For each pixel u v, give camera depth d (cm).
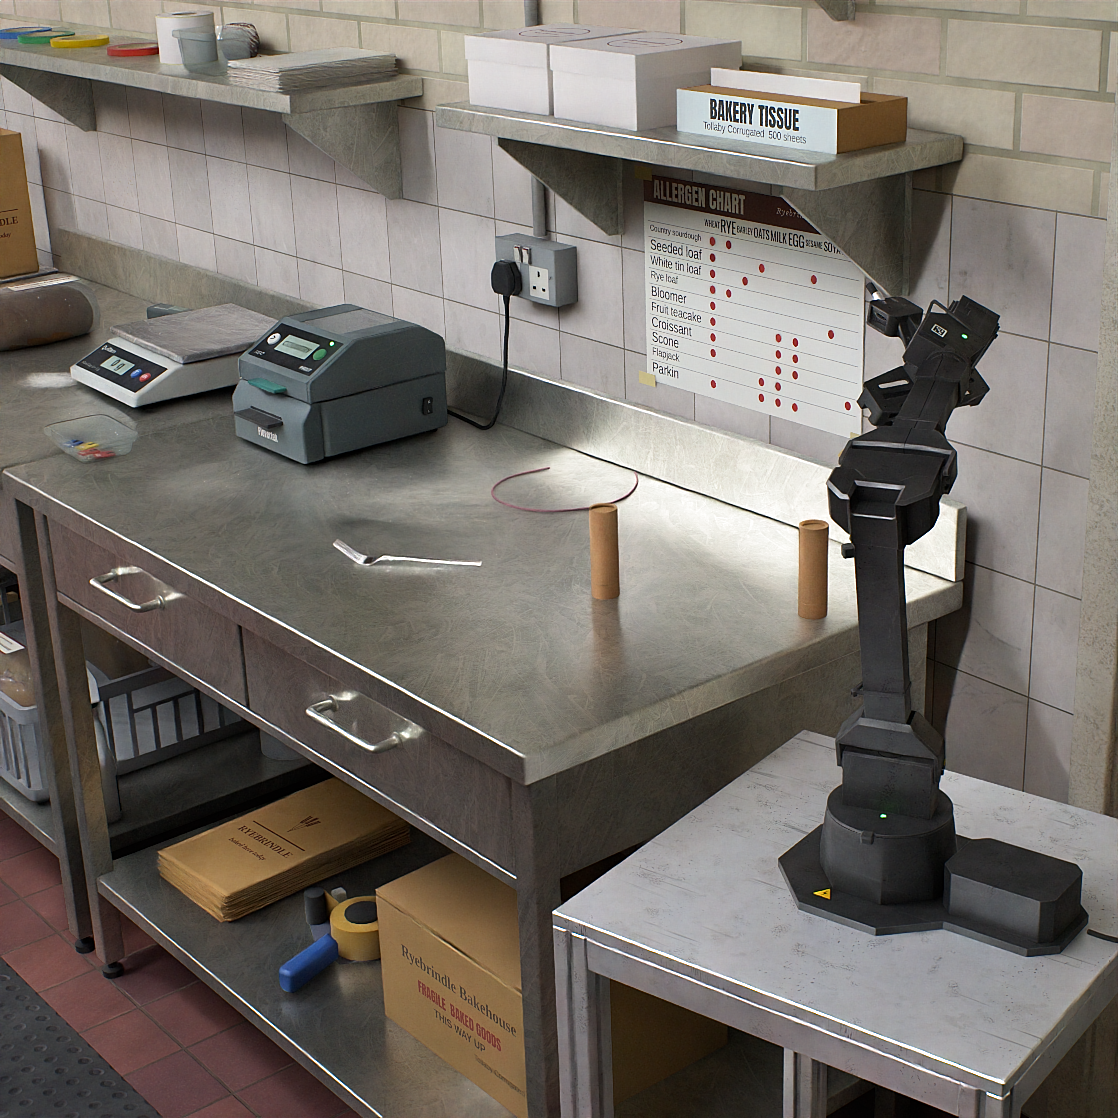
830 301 250.8
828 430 257.1
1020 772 246.3
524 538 260.9
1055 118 216.8
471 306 314.5
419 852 323.0
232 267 373.4
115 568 280.3
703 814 207.7
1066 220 219.2
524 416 303.0
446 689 217.3
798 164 215.0
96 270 410.7
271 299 355.7
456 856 278.6
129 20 380.4
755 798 210.6
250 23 338.5
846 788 190.9
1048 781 243.0
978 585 243.7
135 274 396.7
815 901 189.0
